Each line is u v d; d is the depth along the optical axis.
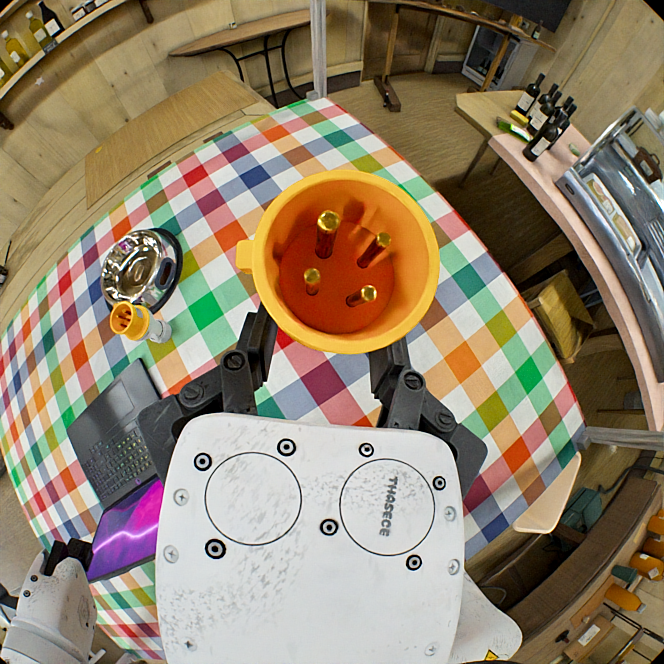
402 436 0.087
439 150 1.677
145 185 0.607
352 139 0.622
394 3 0.914
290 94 1.663
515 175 1.654
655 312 0.570
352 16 1.108
